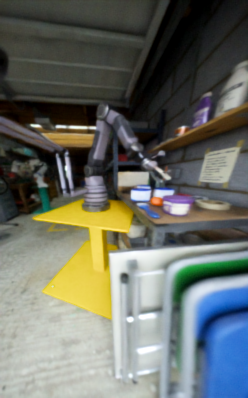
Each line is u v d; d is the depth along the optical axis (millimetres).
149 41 611
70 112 1644
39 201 2871
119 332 380
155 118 1064
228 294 211
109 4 495
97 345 522
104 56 711
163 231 317
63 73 825
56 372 452
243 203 451
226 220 335
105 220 549
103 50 677
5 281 847
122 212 664
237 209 427
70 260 1037
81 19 542
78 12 518
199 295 199
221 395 199
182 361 225
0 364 473
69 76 851
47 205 2496
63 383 427
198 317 209
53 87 954
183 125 729
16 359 485
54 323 602
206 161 591
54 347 518
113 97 1085
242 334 188
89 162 629
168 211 376
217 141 533
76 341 536
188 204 346
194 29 614
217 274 278
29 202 2473
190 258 264
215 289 200
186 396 226
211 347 189
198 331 212
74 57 715
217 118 389
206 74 565
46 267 973
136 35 599
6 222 1945
